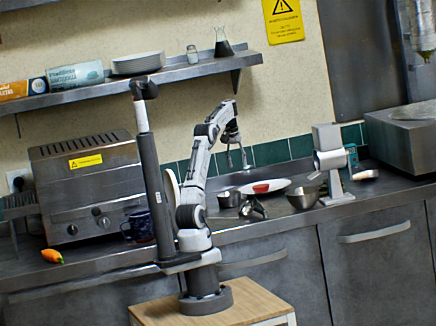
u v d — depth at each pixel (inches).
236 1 175.33
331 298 158.60
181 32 174.39
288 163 179.66
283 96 178.87
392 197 157.38
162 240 135.24
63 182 155.31
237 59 166.76
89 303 152.12
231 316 135.24
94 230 157.07
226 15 175.35
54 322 151.57
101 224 156.25
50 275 149.78
